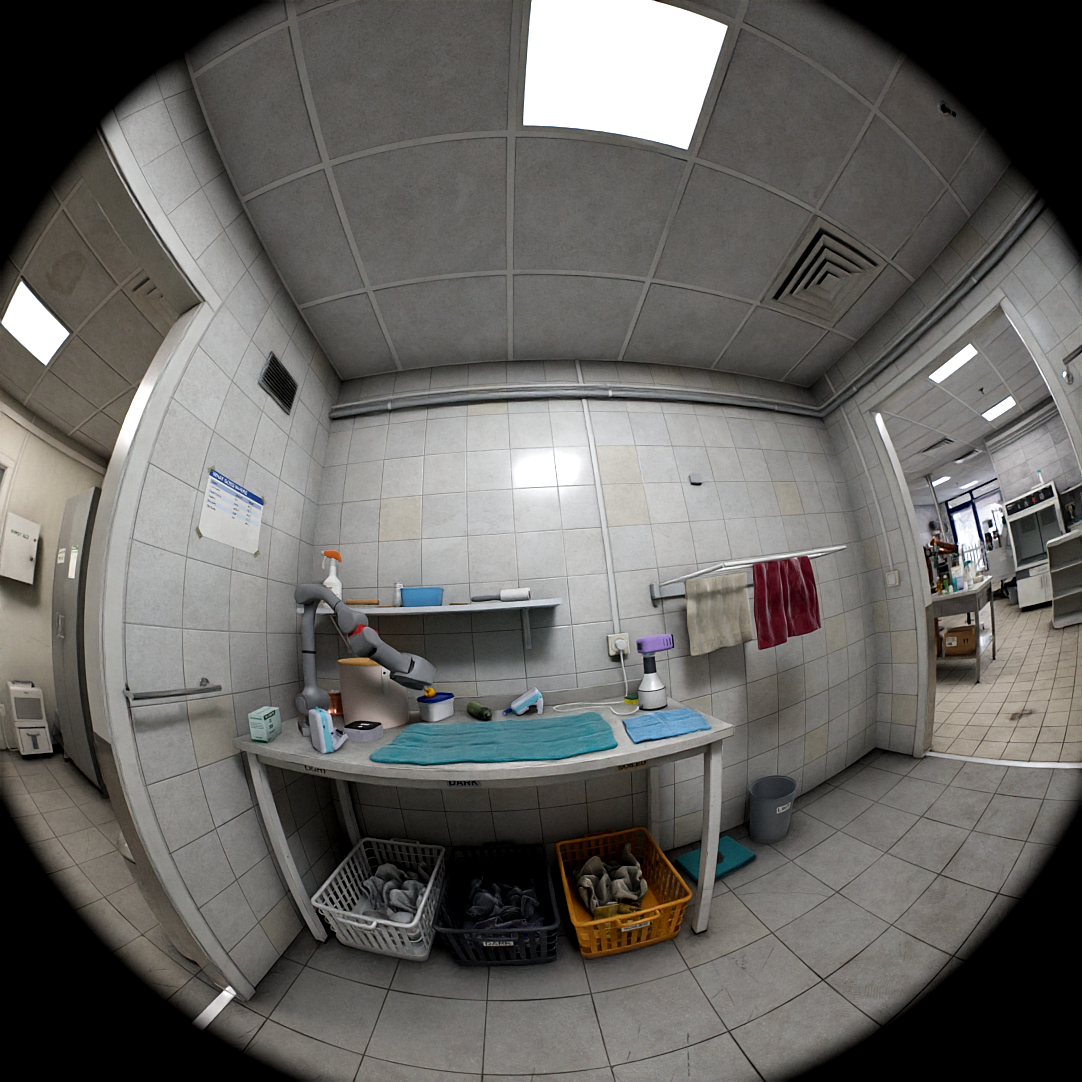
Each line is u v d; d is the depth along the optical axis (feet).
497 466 4.931
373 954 1.394
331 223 2.389
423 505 4.701
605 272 3.760
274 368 3.177
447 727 3.190
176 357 1.586
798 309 3.926
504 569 4.541
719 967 1.075
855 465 5.122
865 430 4.700
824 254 2.706
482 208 2.705
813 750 3.979
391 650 2.947
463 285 3.810
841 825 2.475
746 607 4.089
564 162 2.184
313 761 2.011
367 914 1.905
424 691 4.030
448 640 4.239
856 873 1.447
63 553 2.212
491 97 1.354
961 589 4.561
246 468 2.903
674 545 4.792
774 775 3.685
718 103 1.183
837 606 4.709
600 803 3.733
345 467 4.780
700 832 3.593
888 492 4.334
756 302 4.032
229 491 2.620
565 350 5.318
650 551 4.743
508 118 1.629
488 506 4.760
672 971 1.214
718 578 4.170
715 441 5.352
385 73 0.825
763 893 1.952
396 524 4.600
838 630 4.589
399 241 2.932
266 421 3.217
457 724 3.302
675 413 5.435
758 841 3.017
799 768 3.889
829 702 4.225
